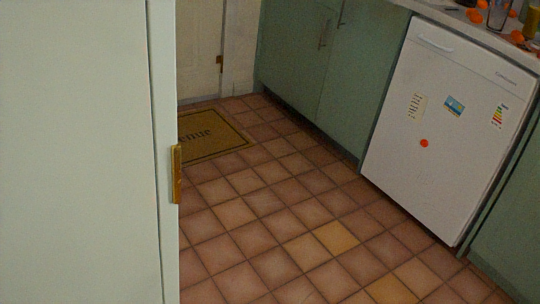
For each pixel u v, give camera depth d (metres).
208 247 1.565
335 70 1.971
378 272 1.561
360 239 1.692
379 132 1.810
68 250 0.295
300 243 1.635
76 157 0.256
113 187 0.287
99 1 0.211
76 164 0.259
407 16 1.560
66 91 0.229
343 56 1.903
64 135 0.243
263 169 2.001
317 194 1.893
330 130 2.114
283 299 1.417
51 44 0.209
